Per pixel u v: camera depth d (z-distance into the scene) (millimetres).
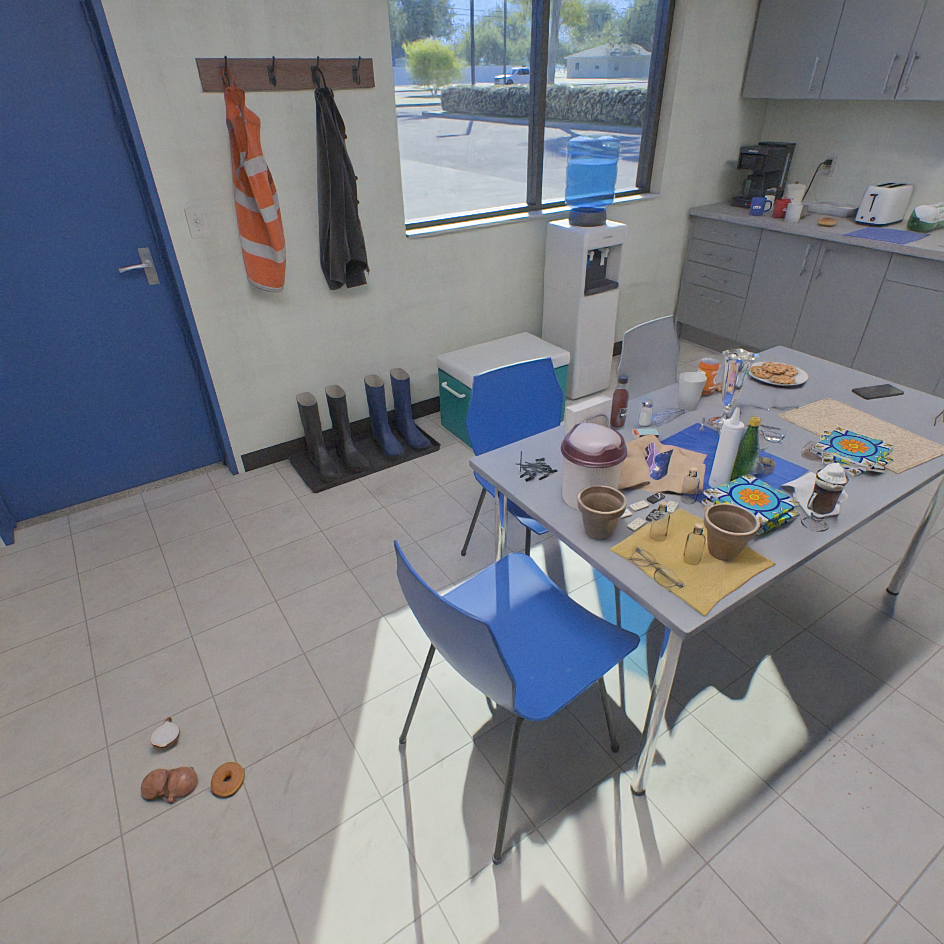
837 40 3263
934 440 1804
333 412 3014
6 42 2058
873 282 3244
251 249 2521
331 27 2413
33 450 2648
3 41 2053
